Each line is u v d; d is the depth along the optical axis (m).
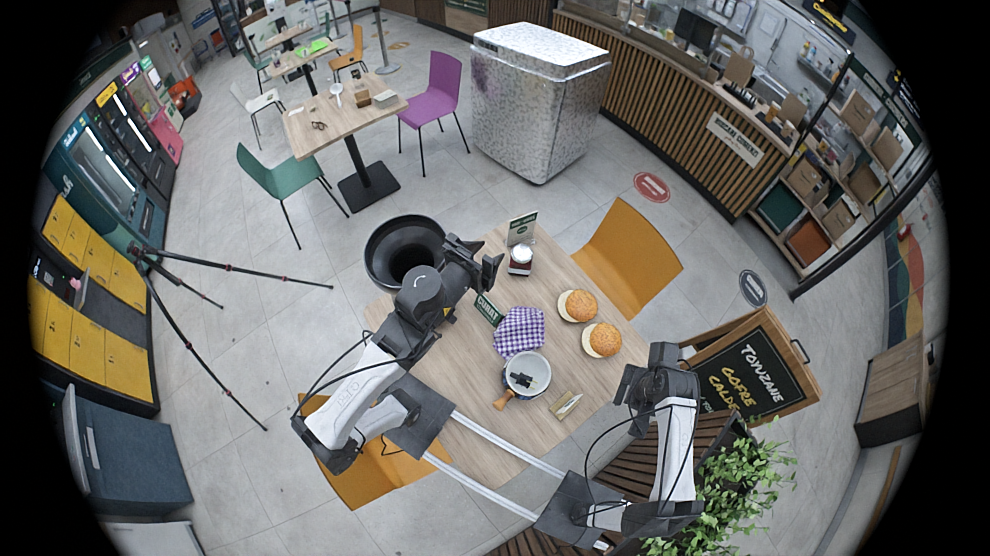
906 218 1.499
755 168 1.651
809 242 1.657
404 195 2.165
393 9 4.580
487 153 2.306
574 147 2.136
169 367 1.456
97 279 0.963
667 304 1.781
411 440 0.759
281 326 1.680
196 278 1.827
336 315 1.729
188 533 0.827
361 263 1.897
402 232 0.751
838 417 1.238
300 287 1.811
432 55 1.832
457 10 3.332
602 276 1.356
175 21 3.302
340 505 1.215
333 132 1.429
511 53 1.474
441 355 0.903
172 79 3.681
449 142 2.450
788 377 0.762
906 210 1.516
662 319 1.733
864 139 0.838
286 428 1.390
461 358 0.900
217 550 0.876
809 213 1.660
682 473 0.347
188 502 0.975
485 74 1.710
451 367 0.886
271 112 2.938
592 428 1.449
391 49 3.601
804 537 0.801
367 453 0.939
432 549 1.136
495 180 2.235
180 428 1.258
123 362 1.043
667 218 2.112
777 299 1.789
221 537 0.943
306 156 1.366
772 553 0.841
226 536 0.959
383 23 4.422
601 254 1.353
